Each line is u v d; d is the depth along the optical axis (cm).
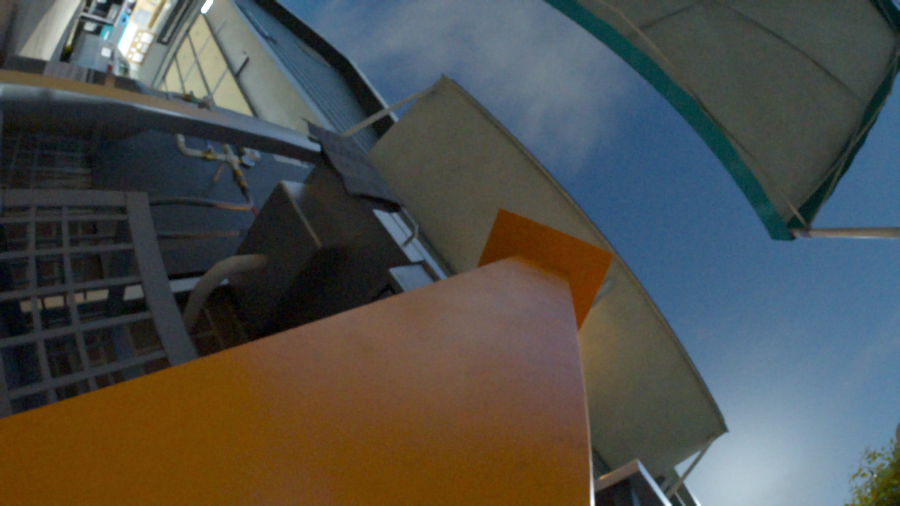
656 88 139.5
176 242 67.2
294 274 60.0
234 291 69.3
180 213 73.3
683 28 139.9
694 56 136.1
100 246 16.8
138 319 17.5
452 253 229.4
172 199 52.8
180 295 59.4
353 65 459.8
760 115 126.4
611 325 192.9
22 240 12.2
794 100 108.7
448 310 15.7
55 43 86.1
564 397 10.7
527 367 12.3
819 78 92.6
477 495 5.4
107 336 40.3
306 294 70.4
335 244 61.2
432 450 6.4
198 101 89.9
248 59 309.3
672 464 177.7
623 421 192.4
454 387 9.2
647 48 140.9
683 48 137.4
